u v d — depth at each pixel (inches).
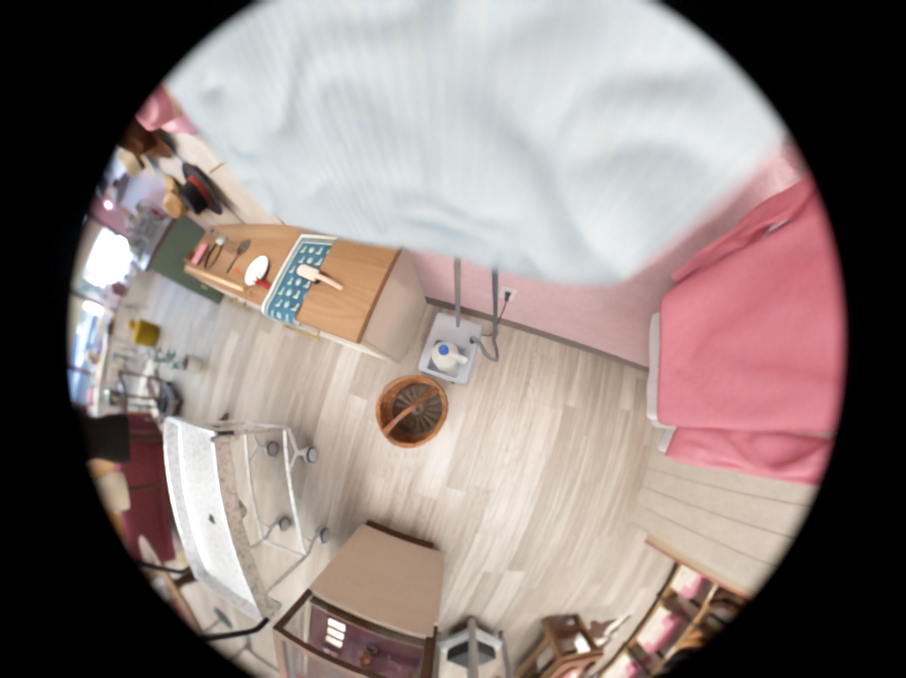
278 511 38.24
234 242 31.70
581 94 2.18
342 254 28.93
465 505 41.52
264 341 51.89
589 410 47.09
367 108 3.50
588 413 46.90
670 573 27.75
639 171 3.05
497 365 50.35
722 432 7.16
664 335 15.87
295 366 49.99
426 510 41.09
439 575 27.89
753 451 4.40
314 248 29.43
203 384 47.31
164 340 51.97
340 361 50.51
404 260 33.23
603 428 45.70
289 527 37.10
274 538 35.19
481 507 41.34
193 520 13.76
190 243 36.13
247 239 30.97
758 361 5.64
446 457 44.73
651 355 20.38
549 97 2.50
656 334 19.95
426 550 35.06
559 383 49.06
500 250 8.07
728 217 8.15
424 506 41.38
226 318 54.30
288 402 47.30
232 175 17.92
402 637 12.59
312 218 8.75
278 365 49.98
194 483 16.35
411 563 29.56
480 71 2.37
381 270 27.97
